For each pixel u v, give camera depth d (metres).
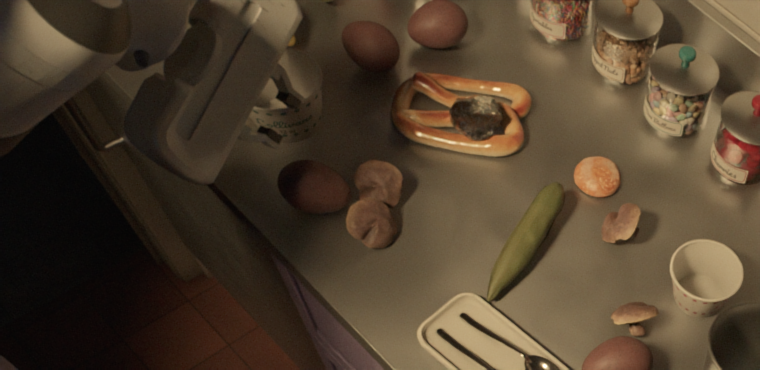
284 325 1.430
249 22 0.758
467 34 1.122
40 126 1.993
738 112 1.007
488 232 0.978
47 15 0.543
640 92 1.124
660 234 1.017
